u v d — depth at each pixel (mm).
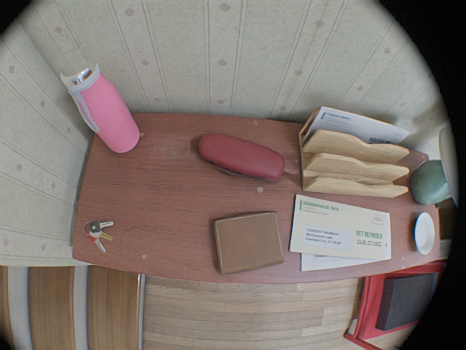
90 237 383
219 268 368
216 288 1086
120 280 926
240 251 358
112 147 403
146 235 386
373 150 355
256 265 351
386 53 216
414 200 386
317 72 309
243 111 456
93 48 288
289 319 1017
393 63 227
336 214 381
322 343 951
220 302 1064
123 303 894
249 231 367
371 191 362
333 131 337
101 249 377
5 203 254
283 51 283
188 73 358
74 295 793
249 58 310
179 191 408
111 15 228
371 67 257
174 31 267
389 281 848
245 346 982
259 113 456
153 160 426
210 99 427
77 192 490
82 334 795
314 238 370
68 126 423
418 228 357
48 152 366
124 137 383
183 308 1057
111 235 387
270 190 404
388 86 281
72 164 459
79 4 196
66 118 410
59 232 415
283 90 373
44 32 228
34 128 313
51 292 727
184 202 402
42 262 346
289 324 1007
